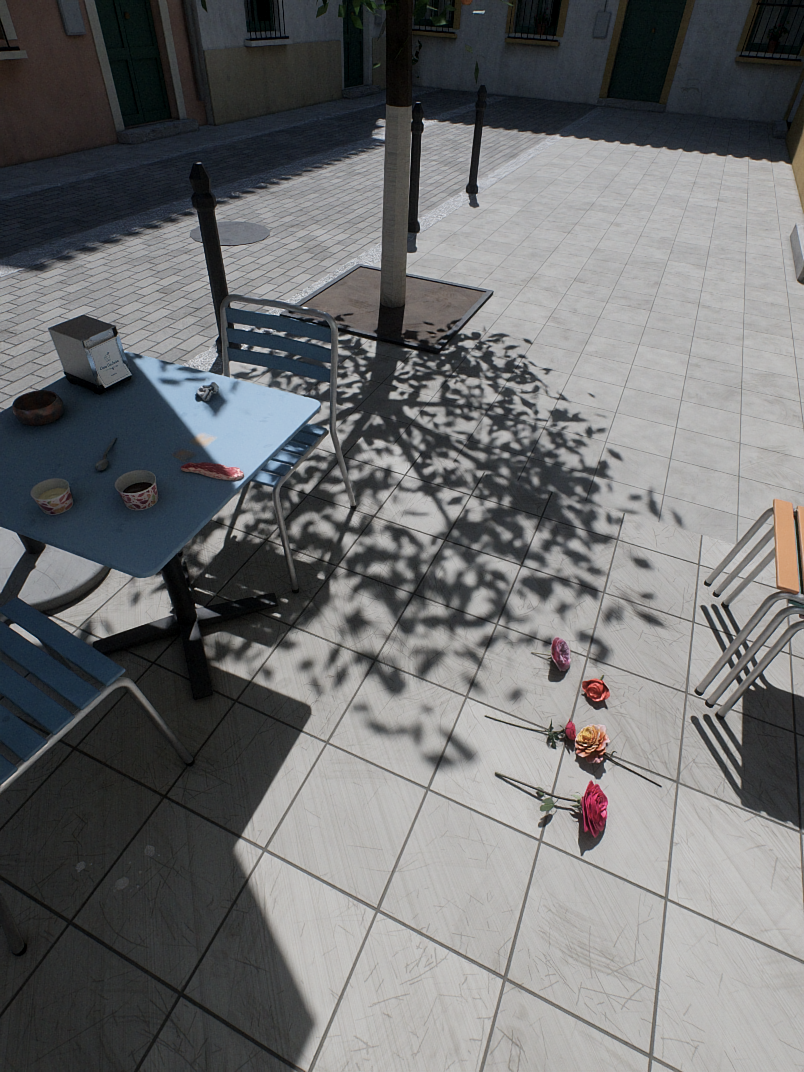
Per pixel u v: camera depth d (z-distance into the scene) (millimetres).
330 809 1503
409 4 2861
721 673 1860
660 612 2037
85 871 1377
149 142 7466
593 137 9106
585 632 1959
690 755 1652
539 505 2440
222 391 1577
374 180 6483
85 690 1242
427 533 2285
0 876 1363
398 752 1623
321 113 9734
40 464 1311
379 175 6667
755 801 1564
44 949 1263
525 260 4711
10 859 1389
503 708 1737
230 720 1673
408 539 2255
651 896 1387
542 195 6290
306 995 1224
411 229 5114
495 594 2067
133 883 1362
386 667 1825
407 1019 1203
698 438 2872
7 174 6017
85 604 1958
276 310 3786
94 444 1375
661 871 1428
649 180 7041
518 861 1431
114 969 1243
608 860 1441
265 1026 1185
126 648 1820
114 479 1283
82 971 1238
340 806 1510
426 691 1768
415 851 1438
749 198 6577
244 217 5264
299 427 1470
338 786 1547
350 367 3262
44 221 4945
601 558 2222
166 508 1220
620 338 3691
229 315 1960
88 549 1124
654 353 3552
